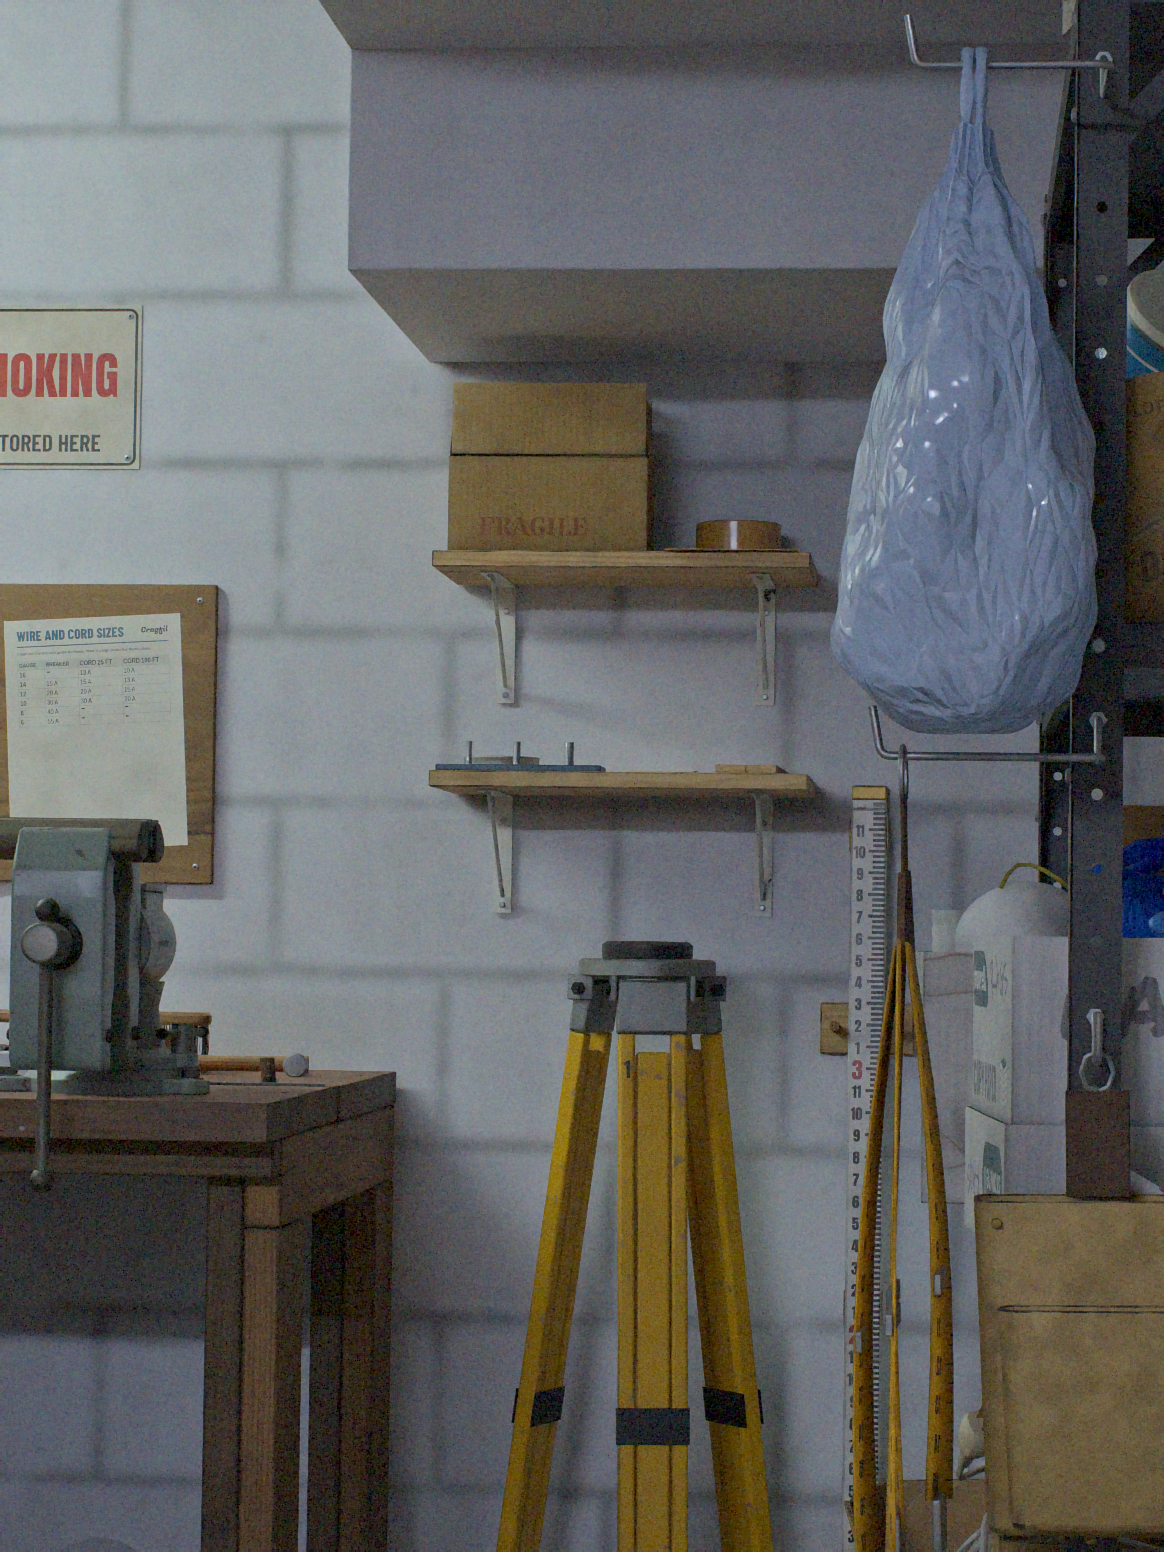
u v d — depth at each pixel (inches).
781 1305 176.83
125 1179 180.12
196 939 180.28
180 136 182.02
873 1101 101.61
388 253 155.37
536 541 171.53
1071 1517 100.84
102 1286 180.01
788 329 169.09
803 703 177.92
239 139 181.73
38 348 182.19
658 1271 164.78
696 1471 176.89
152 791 180.29
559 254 154.67
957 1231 176.17
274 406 181.00
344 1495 172.05
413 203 155.35
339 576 180.35
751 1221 177.13
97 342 181.91
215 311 181.48
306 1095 153.34
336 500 180.52
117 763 180.52
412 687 179.77
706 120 154.31
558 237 154.70
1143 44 115.91
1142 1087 106.78
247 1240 147.65
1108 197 105.73
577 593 179.19
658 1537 162.75
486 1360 178.07
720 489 178.74
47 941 140.65
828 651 177.91
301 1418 178.81
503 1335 178.04
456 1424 178.08
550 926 178.64
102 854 143.72
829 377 178.46
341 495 180.50
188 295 181.65
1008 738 176.91
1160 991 106.79
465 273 155.93
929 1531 126.26
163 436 181.47
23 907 143.52
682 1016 166.82
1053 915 128.76
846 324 167.48
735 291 159.34
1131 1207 101.91
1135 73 119.79
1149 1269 101.90
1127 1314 100.48
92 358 181.90
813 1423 176.45
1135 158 132.77
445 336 172.47
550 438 171.73
